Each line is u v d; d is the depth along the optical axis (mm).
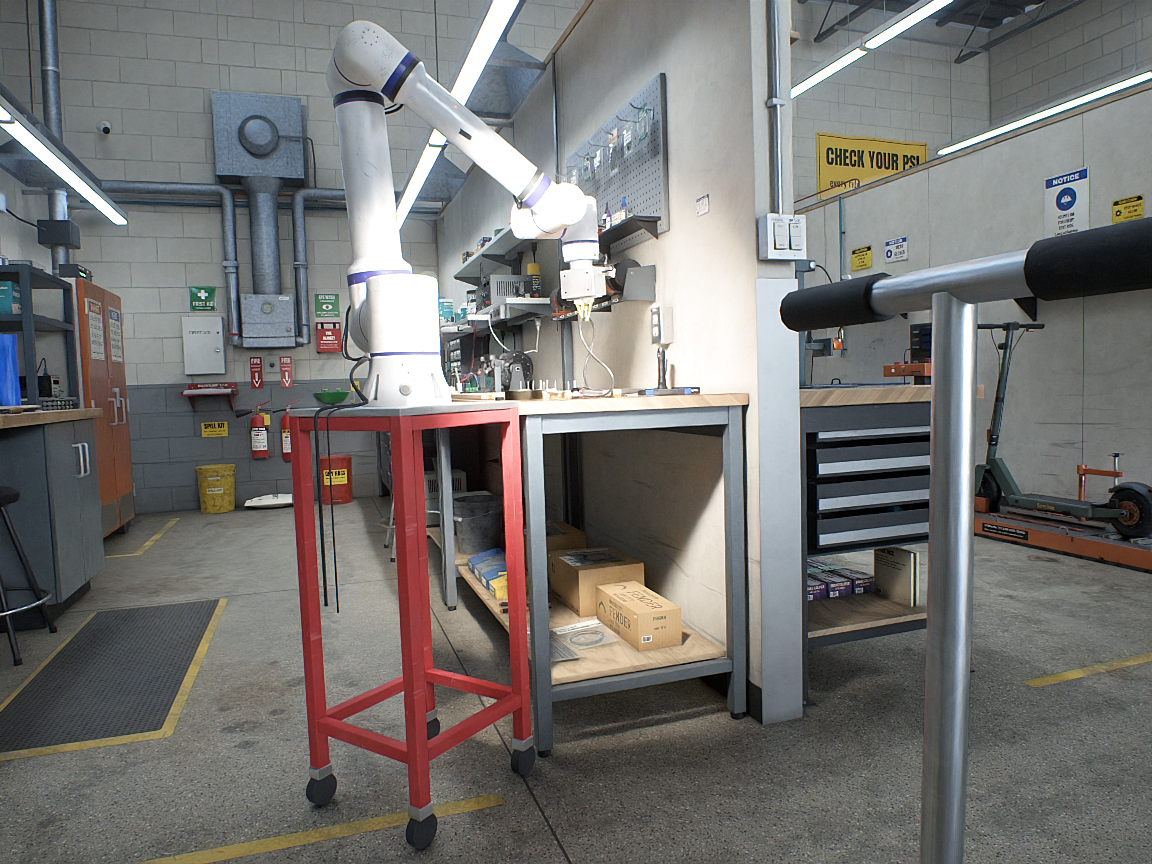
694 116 2256
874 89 8268
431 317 1686
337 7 6461
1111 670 2330
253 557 4393
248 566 4166
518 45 6982
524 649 1821
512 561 1799
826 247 6708
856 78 8186
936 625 446
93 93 5910
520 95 3675
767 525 2034
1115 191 4243
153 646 2829
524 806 1701
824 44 8036
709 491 2291
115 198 6000
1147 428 4149
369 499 6597
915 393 2226
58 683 2475
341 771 1881
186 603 3410
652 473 2676
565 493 3447
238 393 6369
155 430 6179
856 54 5211
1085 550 3690
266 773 1879
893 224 5918
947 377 435
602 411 1929
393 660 2653
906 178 5759
